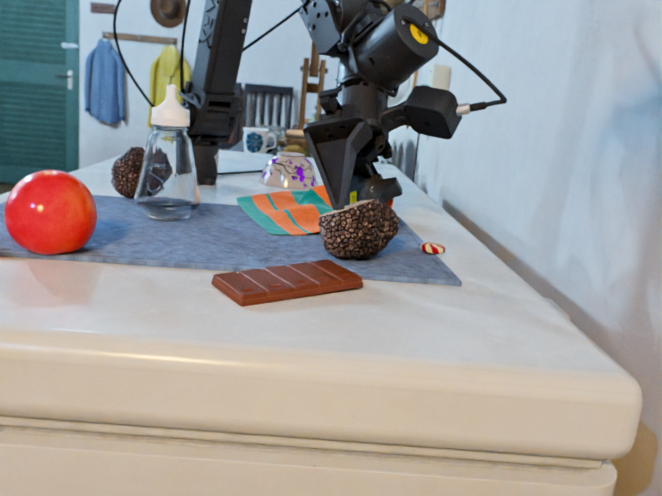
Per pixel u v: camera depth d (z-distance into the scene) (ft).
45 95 18.646
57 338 1.215
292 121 18.801
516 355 1.307
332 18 2.160
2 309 1.308
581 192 2.409
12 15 18.149
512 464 1.316
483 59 3.953
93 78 18.218
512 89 3.335
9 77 18.456
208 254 1.815
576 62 2.551
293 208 2.401
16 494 1.265
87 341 1.215
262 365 1.215
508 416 1.235
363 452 1.312
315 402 1.225
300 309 1.467
